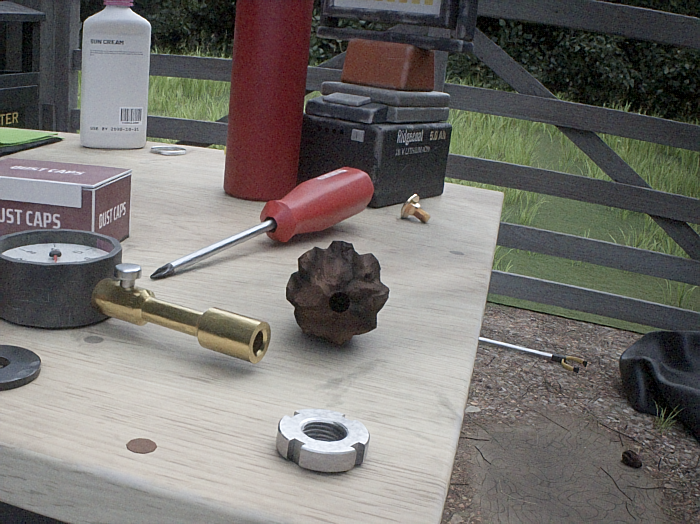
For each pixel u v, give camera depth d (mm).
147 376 280
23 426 241
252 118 542
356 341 325
